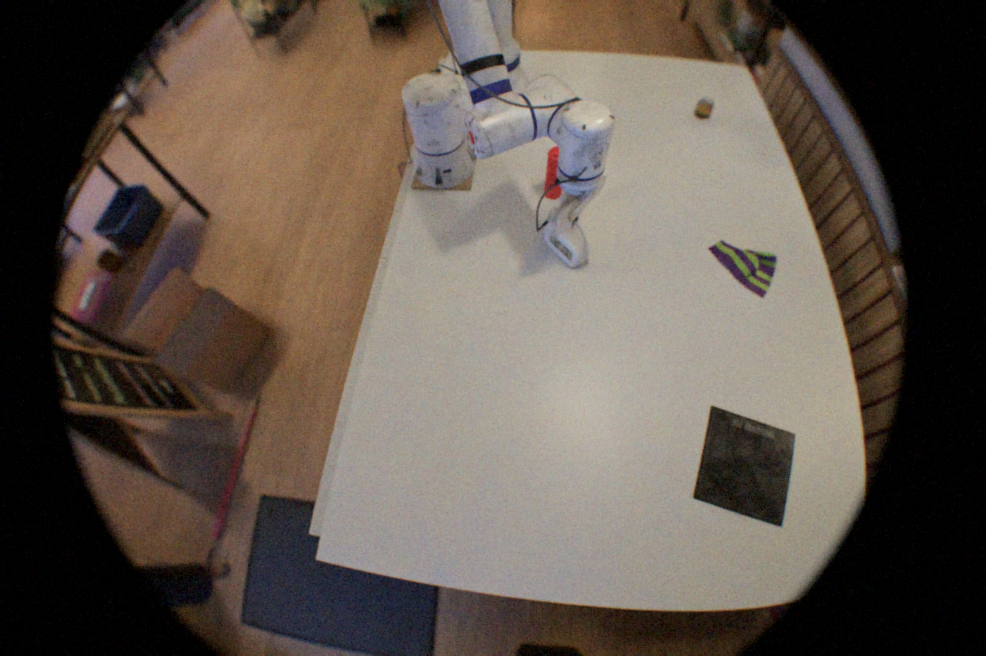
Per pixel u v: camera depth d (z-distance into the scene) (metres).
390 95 2.867
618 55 1.456
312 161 2.609
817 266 0.973
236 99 3.113
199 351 1.631
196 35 4.026
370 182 2.460
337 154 2.615
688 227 1.061
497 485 0.814
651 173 1.160
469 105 0.996
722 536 0.724
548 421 0.864
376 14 2.912
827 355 0.863
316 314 2.060
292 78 3.149
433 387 0.921
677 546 0.727
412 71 2.992
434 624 1.395
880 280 0.965
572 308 0.981
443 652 1.348
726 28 2.673
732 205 1.084
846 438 0.772
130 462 1.390
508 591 0.722
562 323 0.966
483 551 0.759
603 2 3.326
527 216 1.123
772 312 0.928
